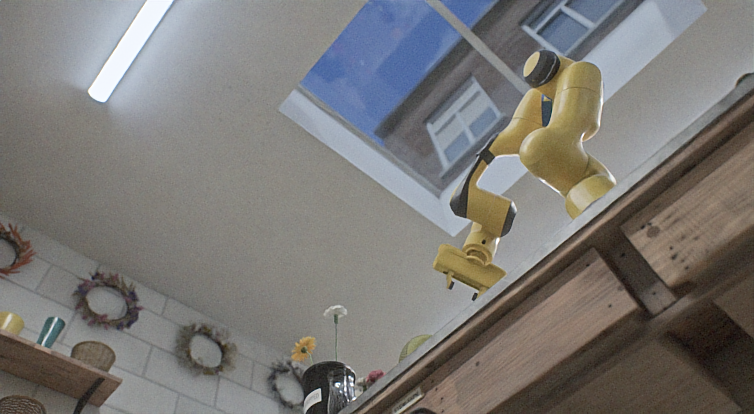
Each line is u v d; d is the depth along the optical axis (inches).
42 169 100.40
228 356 116.01
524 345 33.39
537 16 291.88
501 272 56.89
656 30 102.73
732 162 29.18
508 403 32.47
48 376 86.05
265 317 125.25
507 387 32.67
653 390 33.80
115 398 94.63
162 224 109.17
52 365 84.85
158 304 116.10
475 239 58.64
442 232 116.55
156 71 92.54
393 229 114.96
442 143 296.86
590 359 31.65
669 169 31.23
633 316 29.45
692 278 28.81
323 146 102.99
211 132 99.43
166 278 116.61
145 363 103.80
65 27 87.44
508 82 268.69
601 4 251.06
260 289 120.60
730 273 27.41
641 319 32.84
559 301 33.14
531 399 33.19
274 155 103.09
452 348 37.66
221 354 118.58
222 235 111.90
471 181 58.89
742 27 97.64
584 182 42.99
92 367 86.72
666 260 29.16
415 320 130.09
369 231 114.68
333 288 122.34
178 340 110.69
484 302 36.94
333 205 110.36
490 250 58.06
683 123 107.30
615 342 31.03
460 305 128.73
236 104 96.97
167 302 118.19
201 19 88.63
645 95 103.24
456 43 328.40
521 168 111.96
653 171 32.04
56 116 95.22
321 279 120.61
